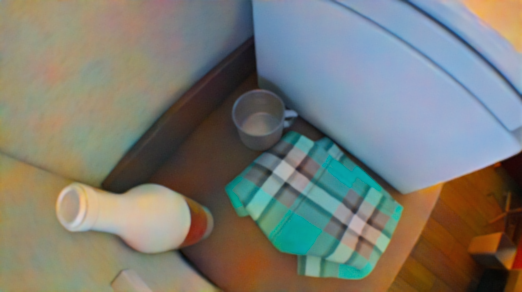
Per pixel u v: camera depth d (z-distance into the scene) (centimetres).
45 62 14.5
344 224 36.6
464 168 22.3
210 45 34.3
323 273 34.5
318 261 35.3
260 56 36.2
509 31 10.5
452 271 109.5
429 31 14.6
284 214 37.4
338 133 38.9
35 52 12.9
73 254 15.5
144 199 19.4
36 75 14.3
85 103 21.7
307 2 21.2
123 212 15.9
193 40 30.5
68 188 11.8
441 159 24.6
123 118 28.7
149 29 23.1
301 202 37.8
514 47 9.9
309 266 34.3
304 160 39.9
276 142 41.7
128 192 19.3
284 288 34.5
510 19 11.3
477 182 128.9
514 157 108.8
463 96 16.4
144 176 38.7
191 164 41.9
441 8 12.3
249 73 47.3
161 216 20.1
